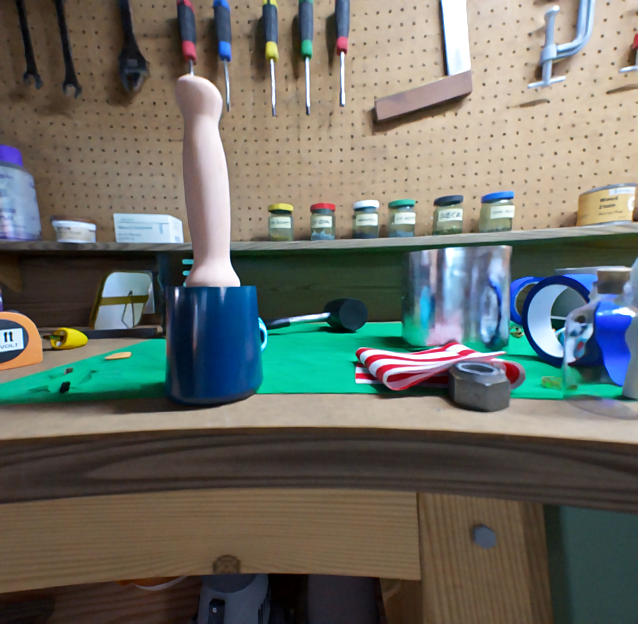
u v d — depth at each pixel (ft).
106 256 2.743
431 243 2.266
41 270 2.777
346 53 2.455
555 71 2.469
